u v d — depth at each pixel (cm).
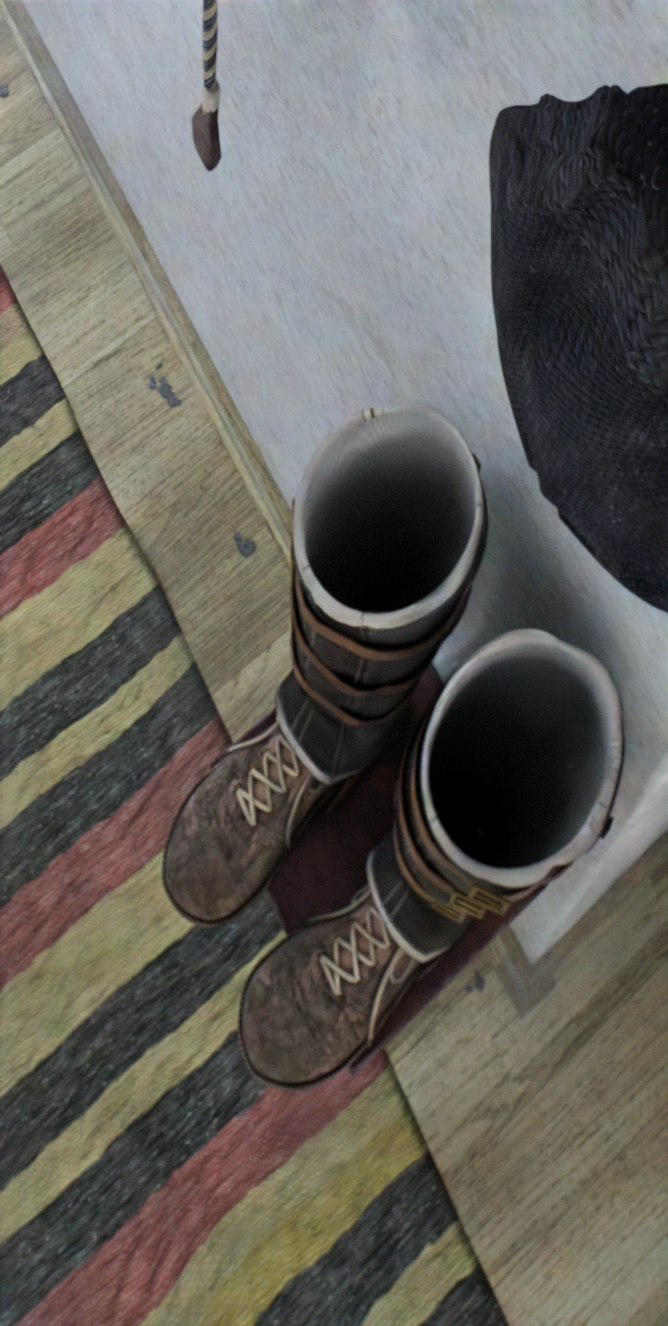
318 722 130.8
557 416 53.2
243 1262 155.9
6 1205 158.7
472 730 123.3
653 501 49.6
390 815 144.5
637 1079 163.3
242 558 188.6
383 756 146.9
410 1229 157.0
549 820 115.4
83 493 192.0
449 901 109.2
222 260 167.7
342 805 145.0
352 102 110.8
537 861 108.7
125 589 186.7
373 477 117.0
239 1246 156.6
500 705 119.1
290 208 135.9
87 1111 162.3
